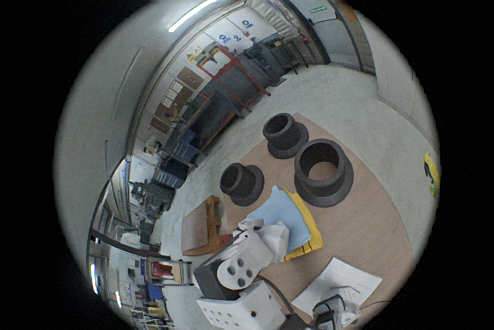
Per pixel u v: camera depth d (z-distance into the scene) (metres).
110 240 0.885
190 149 2.519
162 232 3.538
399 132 0.274
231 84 2.201
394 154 0.329
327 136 0.316
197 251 1.213
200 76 1.866
